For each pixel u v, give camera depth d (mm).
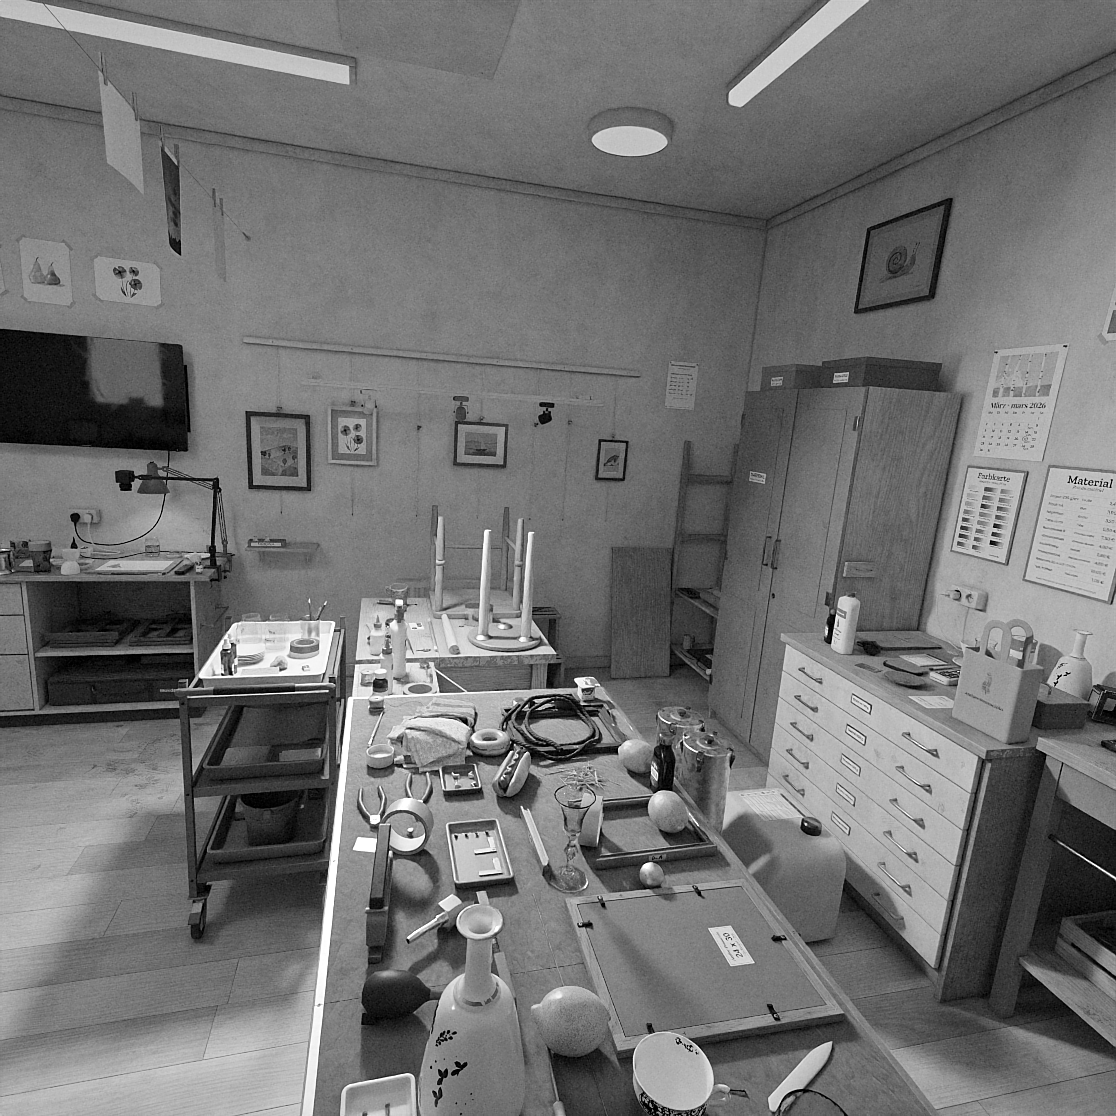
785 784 2815
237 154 3476
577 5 2168
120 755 3156
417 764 1498
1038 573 2487
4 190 3281
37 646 3304
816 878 2191
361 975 958
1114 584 2236
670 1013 914
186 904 2269
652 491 4464
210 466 3771
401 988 883
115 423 3521
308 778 2139
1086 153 2353
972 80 2475
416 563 4181
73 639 3363
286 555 3979
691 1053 829
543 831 1312
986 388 2714
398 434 3981
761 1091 831
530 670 2618
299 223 3612
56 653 3300
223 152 3460
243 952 2089
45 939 2098
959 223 2853
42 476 3584
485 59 2466
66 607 3602
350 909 1080
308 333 3741
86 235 3398
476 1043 712
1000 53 2298
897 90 2573
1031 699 1912
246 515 3874
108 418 3508
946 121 2798
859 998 2073
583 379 4180
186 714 1987
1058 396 2431
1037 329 2511
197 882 2116
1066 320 2408
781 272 4100
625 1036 876
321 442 3885
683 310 4239
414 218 3743
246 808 2208
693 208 4094
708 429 4463
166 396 3550
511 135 3199
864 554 2866
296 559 3998
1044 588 2473
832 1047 897
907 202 3133
